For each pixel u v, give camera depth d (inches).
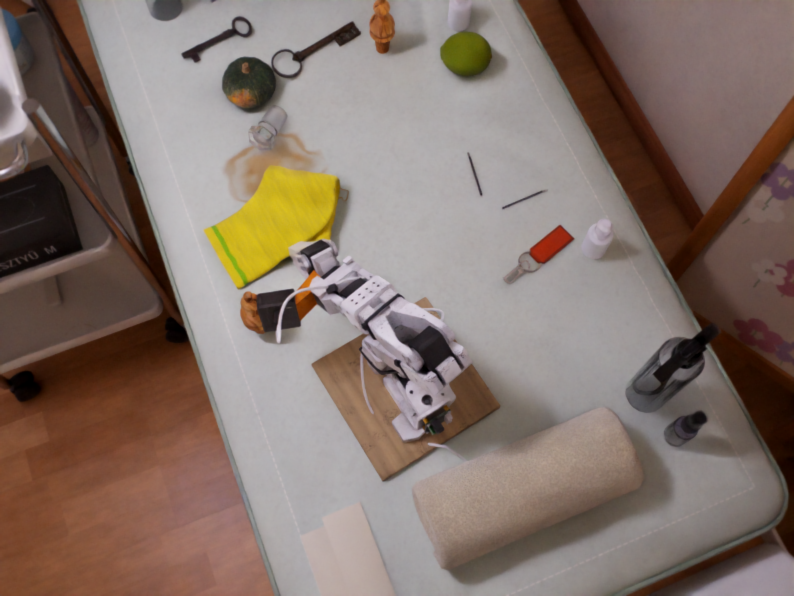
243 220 43.93
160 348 69.90
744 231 50.61
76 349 69.80
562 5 82.50
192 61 48.02
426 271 43.55
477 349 42.14
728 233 51.76
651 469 40.01
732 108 63.34
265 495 39.89
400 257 43.86
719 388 41.78
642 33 71.68
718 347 70.34
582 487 36.61
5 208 50.33
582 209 44.92
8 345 61.64
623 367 41.82
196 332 43.14
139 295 63.12
